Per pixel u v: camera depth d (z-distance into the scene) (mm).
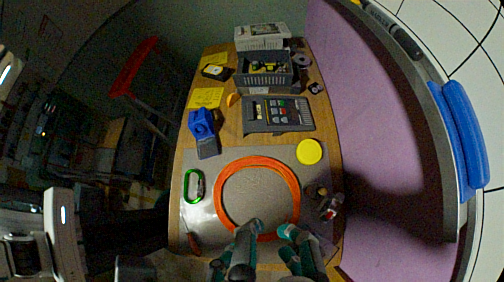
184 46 664
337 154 334
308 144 330
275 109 372
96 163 1327
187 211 351
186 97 1170
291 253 137
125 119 1463
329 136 355
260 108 374
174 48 668
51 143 1100
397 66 120
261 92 428
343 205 284
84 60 553
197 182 359
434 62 51
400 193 124
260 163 355
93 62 603
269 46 431
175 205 362
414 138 107
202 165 392
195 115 431
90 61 584
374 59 170
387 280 81
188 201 347
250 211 327
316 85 400
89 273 182
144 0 356
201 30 574
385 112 168
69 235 143
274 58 413
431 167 75
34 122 858
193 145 420
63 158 1441
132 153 1107
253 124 357
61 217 144
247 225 113
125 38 523
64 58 445
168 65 714
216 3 439
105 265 269
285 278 54
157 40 549
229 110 440
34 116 848
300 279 50
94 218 340
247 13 489
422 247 53
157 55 628
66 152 1547
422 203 79
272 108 374
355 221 234
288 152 363
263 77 363
